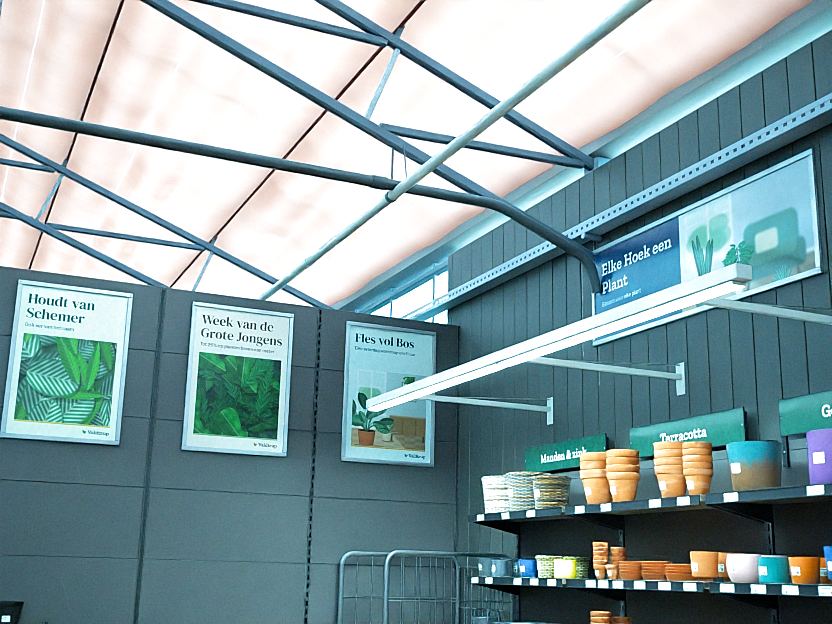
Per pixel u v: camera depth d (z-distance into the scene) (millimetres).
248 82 6514
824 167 4196
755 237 4506
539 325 6109
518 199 6527
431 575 6608
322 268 8796
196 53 6403
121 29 6493
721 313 4658
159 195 8507
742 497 3841
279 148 7154
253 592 6121
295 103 6471
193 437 6160
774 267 4378
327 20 5600
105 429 5961
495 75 5547
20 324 5889
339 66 5976
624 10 3441
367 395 6680
